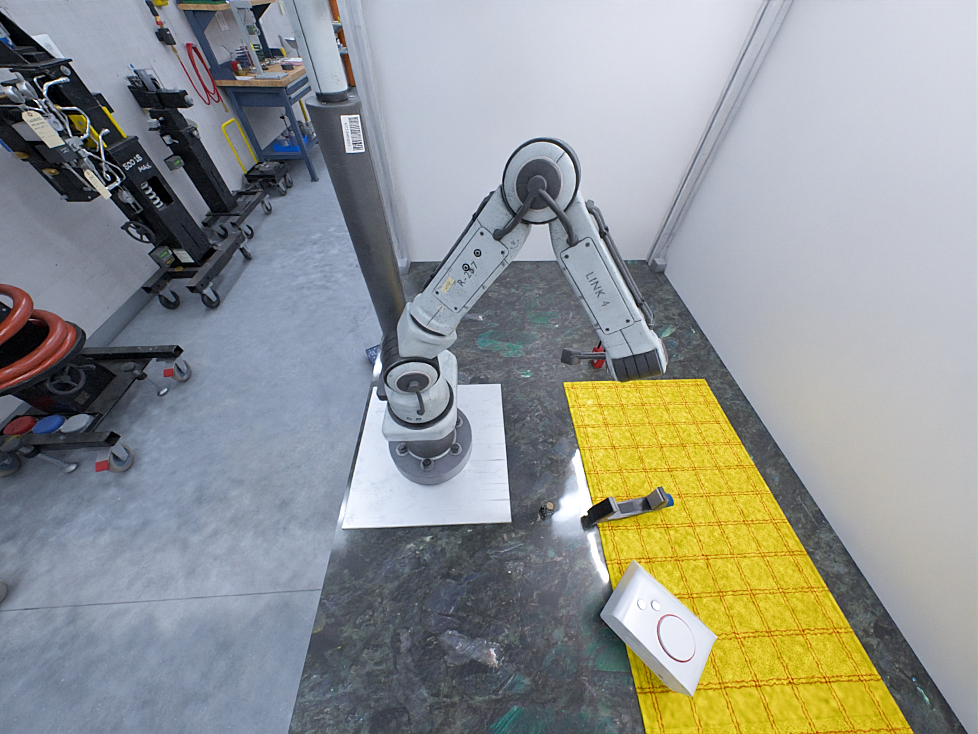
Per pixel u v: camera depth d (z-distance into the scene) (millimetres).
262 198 2902
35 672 1047
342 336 2036
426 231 1057
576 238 298
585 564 562
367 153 340
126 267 2070
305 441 1578
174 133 2182
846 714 450
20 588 1186
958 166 442
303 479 1460
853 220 564
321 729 434
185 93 2113
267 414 1669
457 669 474
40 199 1663
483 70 755
